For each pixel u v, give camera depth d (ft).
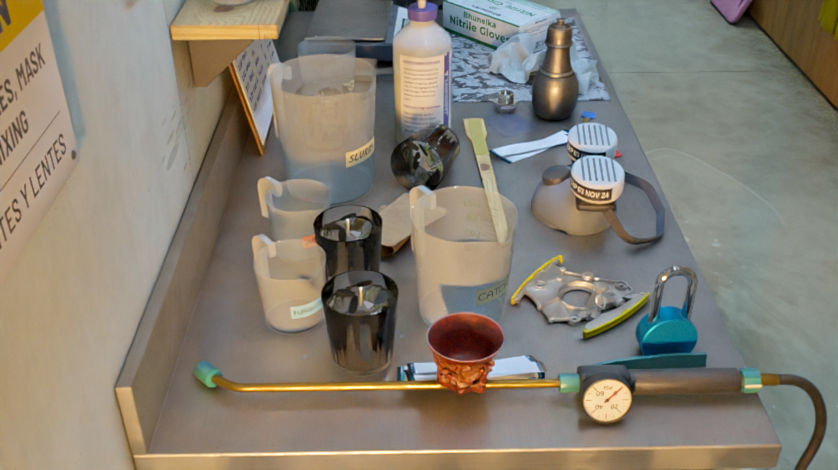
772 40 13.990
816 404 3.173
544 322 3.504
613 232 4.037
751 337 8.006
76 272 2.495
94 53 2.660
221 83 4.442
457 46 5.900
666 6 15.331
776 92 12.370
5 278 2.061
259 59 4.938
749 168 10.583
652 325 3.240
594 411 3.019
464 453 2.957
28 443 2.172
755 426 3.032
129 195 2.972
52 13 2.352
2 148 2.018
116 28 2.862
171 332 3.246
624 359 3.225
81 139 2.546
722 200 9.979
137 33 3.082
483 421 3.059
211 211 3.917
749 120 11.649
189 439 2.997
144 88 3.154
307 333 3.456
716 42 13.934
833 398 7.354
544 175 4.087
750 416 3.071
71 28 2.482
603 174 3.841
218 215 4.057
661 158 10.802
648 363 3.244
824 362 7.722
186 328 3.461
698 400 3.138
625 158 4.618
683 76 12.846
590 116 5.014
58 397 2.358
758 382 3.090
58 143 2.338
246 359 3.332
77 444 2.486
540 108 4.939
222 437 3.004
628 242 3.911
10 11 2.068
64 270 2.410
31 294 2.200
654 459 2.986
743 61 13.294
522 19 5.701
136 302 3.031
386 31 5.637
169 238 3.452
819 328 8.106
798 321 8.191
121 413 2.862
